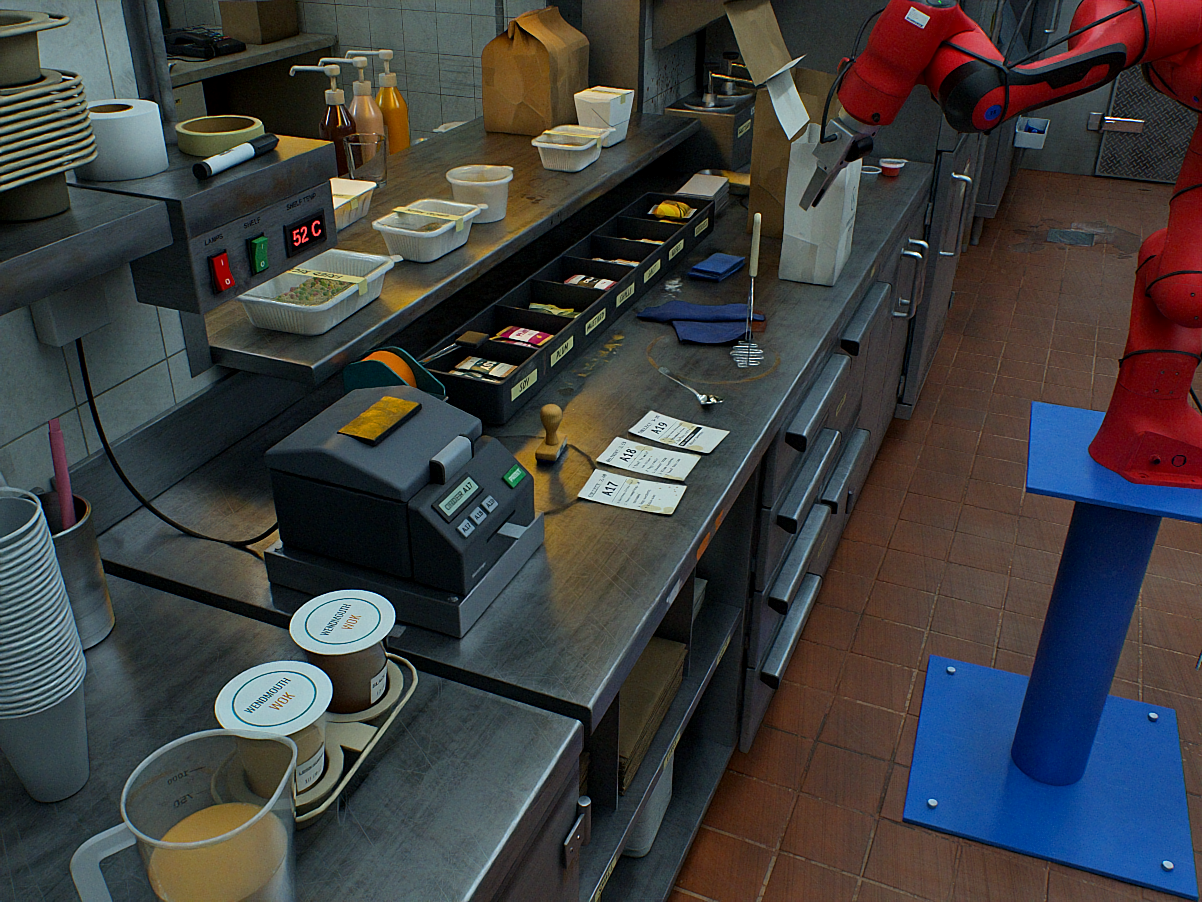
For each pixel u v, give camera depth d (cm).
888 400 308.5
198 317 148.5
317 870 94.0
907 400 332.8
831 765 227.5
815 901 198.6
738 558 187.3
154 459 144.4
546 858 108.1
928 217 301.8
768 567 189.0
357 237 192.1
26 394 125.6
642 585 129.8
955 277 475.7
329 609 104.8
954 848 209.1
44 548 89.8
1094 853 206.8
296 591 128.3
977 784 221.6
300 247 124.5
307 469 120.9
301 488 122.7
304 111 461.0
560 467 153.7
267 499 145.7
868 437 253.6
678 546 137.1
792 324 198.9
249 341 152.9
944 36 147.0
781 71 202.5
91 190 101.5
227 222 112.6
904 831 212.6
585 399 172.1
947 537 301.4
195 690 113.4
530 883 105.2
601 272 208.0
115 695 112.7
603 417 166.9
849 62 151.5
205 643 120.0
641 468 153.5
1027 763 222.8
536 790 102.2
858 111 152.2
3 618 88.1
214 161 112.7
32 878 93.0
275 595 127.6
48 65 119.6
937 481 327.4
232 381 155.5
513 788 102.2
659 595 128.4
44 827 97.8
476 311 203.0
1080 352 409.7
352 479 118.8
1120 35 147.2
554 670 116.6
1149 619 270.6
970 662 256.0
